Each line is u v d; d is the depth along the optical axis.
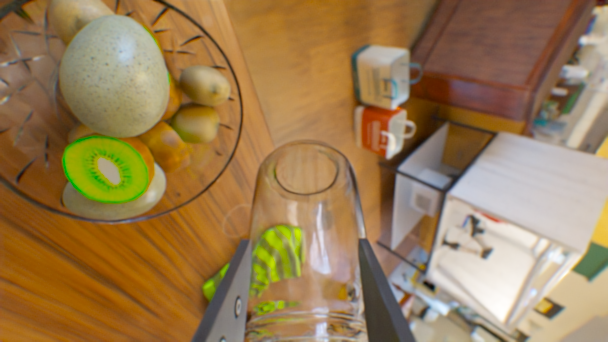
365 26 1.808
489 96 1.877
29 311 0.311
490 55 1.822
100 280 0.353
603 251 3.341
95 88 0.153
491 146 2.567
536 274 2.983
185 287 0.457
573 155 2.310
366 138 2.152
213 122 0.295
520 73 1.689
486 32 1.884
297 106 1.680
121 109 0.162
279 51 1.436
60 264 0.313
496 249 3.313
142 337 0.437
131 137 0.198
